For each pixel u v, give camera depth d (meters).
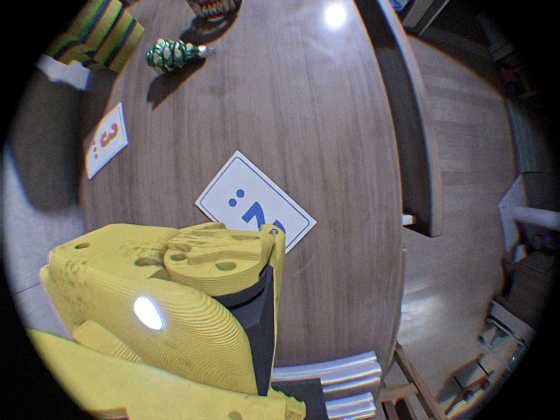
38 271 0.106
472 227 0.892
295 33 0.144
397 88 0.181
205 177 0.164
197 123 0.160
